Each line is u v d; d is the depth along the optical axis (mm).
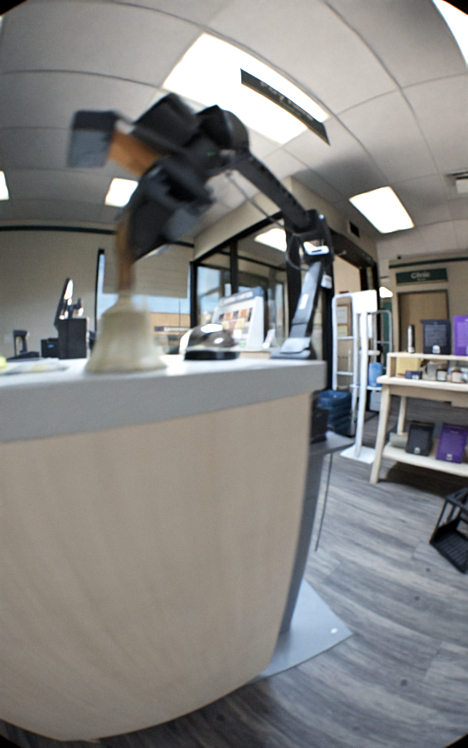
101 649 121
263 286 4601
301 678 332
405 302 4058
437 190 1651
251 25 378
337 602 623
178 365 252
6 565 88
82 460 130
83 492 130
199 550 189
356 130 1220
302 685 305
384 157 1460
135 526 153
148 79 772
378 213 2518
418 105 703
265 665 332
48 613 100
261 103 1088
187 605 184
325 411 459
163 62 643
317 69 687
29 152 1083
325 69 671
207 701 226
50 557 111
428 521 944
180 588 178
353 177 1901
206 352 317
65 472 123
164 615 167
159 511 164
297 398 251
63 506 121
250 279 4390
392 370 1394
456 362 3298
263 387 219
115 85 751
